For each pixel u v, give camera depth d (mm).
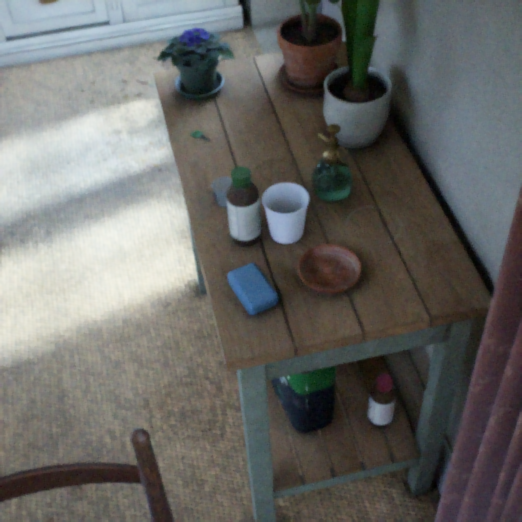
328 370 1760
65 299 2505
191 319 2435
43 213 2769
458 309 1434
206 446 2144
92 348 2375
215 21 3457
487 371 1229
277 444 1910
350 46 1615
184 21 3422
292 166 1708
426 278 1486
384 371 2038
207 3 3399
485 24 1305
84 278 2561
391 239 1555
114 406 2238
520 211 963
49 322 2446
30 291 2533
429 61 1574
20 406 2249
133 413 2221
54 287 2540
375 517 1996
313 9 1781
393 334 1429
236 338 1408
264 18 3484
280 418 1957
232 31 3494
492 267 1475
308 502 2028
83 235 2691
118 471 1142
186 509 2027
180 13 3403
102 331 2416
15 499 2061
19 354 2369
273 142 1763
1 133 3073
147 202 2788
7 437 2184
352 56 1632
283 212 1585
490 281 1497
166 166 2911
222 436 2163
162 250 2632
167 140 3010
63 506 2044
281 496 1872
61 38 3345
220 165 1718
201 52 1788
